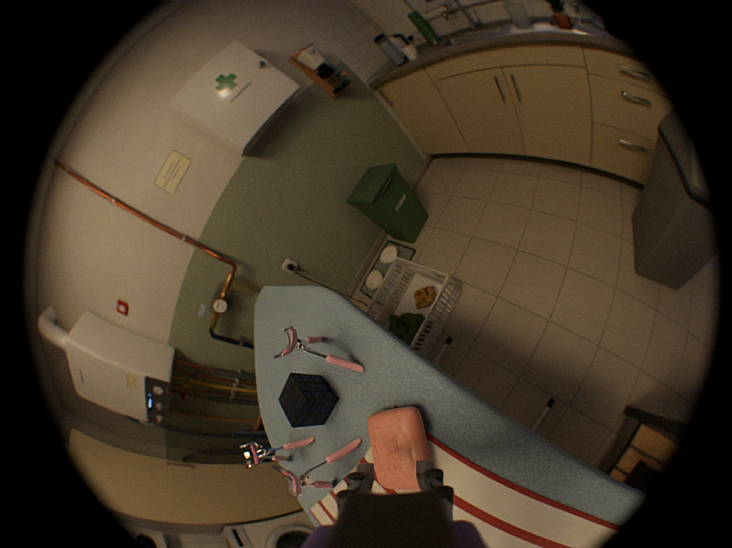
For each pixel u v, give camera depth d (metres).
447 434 0.154
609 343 0.460
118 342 0.483
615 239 0.529
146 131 0.387
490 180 1.175
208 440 1.132
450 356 0.978
